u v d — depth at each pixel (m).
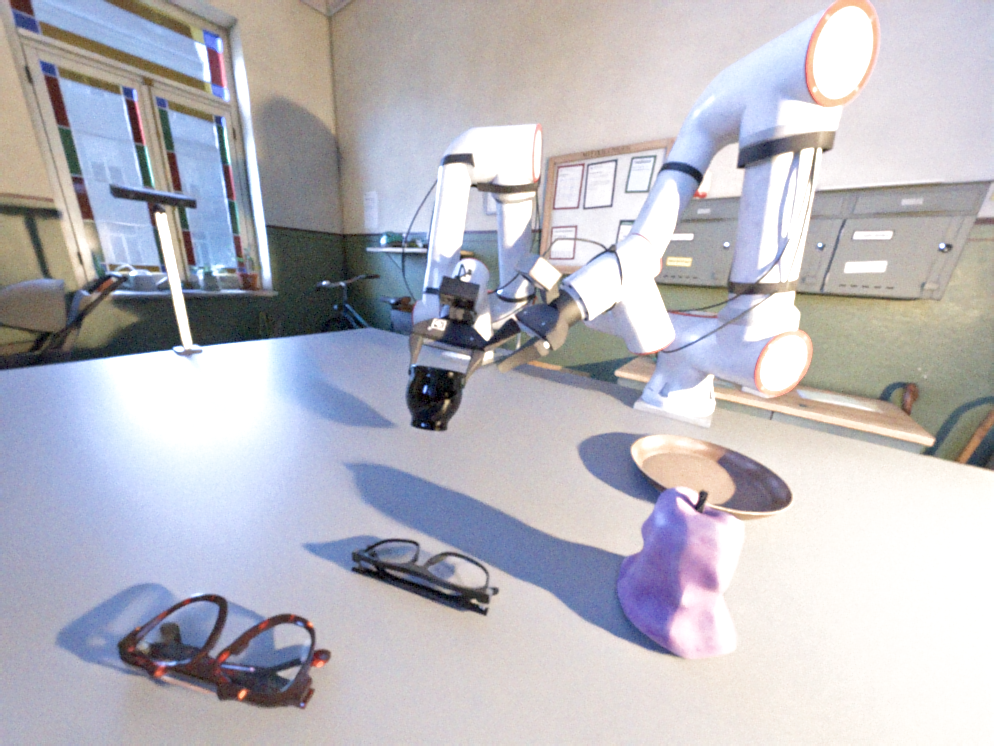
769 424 0.753
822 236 1.264
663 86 1.573
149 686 0.240
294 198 2.952
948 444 1.263
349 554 0.357
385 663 0.261
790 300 0.562
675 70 1.535
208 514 0.400
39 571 0.319
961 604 0.340
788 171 0.499
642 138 1.664
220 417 0.640
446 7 2.173
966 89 1.095
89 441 0.536
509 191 0.792
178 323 1.012
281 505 0.422
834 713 0.247
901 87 1.171
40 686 0.236
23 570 0.319
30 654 0.254
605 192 1.803
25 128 1.855
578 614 0.308
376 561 0.319
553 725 0.231
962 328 1.192
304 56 2.784
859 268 1.223
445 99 2.315
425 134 2.480
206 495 0.432
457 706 0.238
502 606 0.311
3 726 0.216
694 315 0.701
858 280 1.231
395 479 0.485
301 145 2.906
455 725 0.228
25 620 0.277
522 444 0.604
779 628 0.306
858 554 0.396
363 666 0.259
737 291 0.588
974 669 0.281
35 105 1.986
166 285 2.594
